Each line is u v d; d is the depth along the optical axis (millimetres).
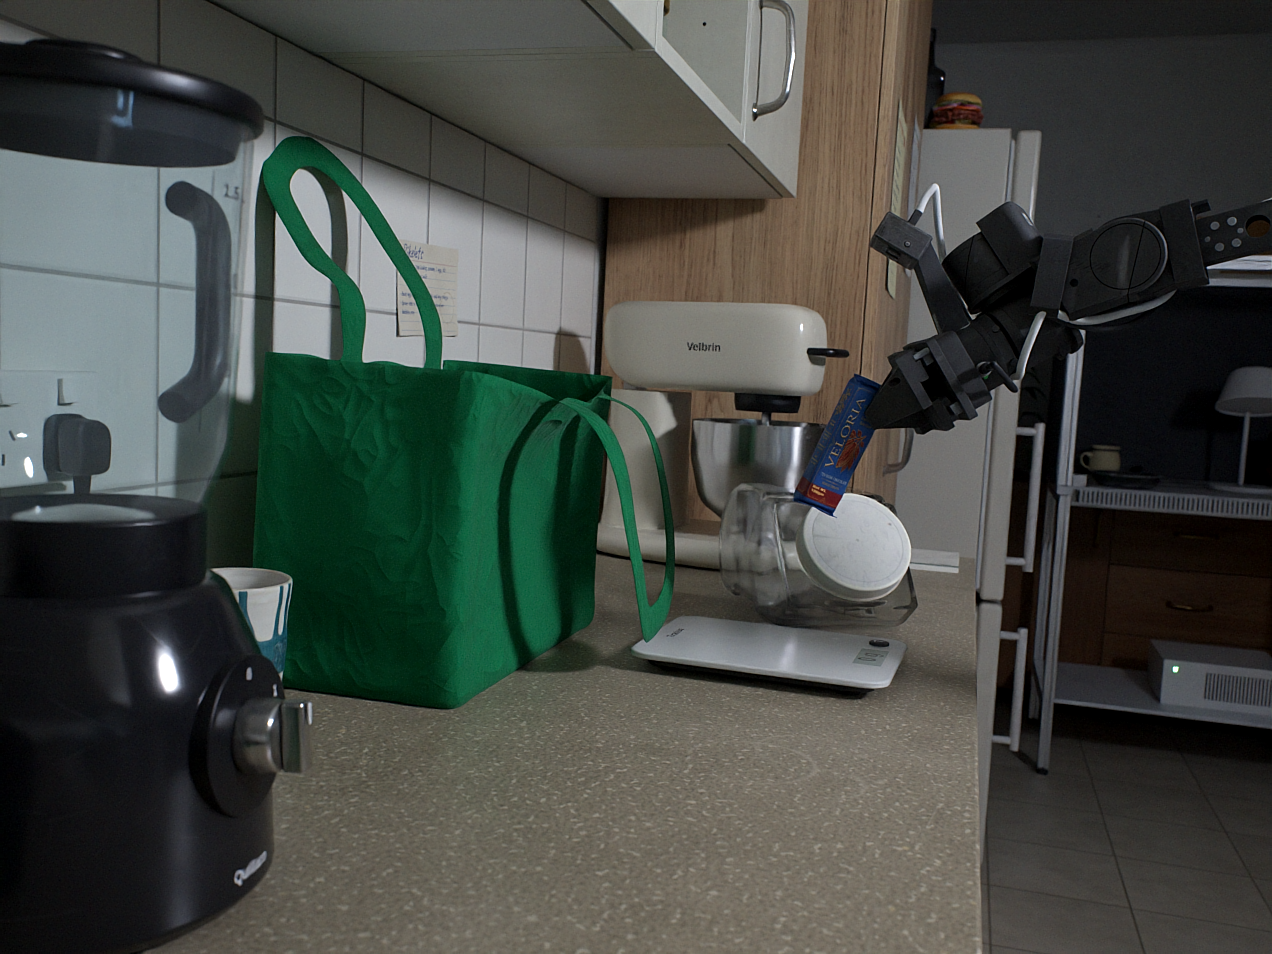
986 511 2712
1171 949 2505
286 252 1048
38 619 483
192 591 527
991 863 2894
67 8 786
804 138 1813
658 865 618
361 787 708
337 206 1124
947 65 4569
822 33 1794
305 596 892
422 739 802
